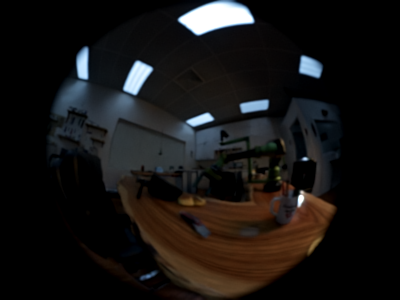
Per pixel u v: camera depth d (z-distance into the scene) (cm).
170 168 288.1
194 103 241.8
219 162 42.1
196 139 417.8
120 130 148.5
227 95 192.0
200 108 267.4
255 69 73.6
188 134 379.7
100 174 20.3
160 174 208.3
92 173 10.2
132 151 180.4
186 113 298.6
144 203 28.5
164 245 8.0
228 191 98.1
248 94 165.4
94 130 70.9
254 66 66.7
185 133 362.9
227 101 217.8
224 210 28.5
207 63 96.6
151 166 227.3
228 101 217.0
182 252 6.7
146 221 15.9
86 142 49.3
